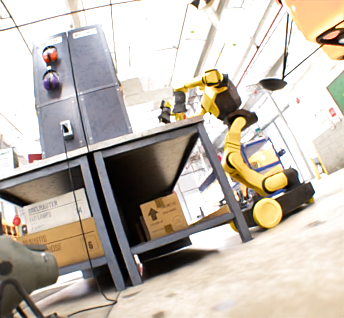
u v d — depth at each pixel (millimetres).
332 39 1393
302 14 1278
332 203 1123
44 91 1500
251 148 2852
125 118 1476
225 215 1343
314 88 5888
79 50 1669
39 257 691
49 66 1587
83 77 1571
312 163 6477
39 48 1651
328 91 5429
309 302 302
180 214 1458
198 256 1523
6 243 603
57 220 1360
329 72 5207
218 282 666
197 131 1539
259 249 912
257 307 370
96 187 1437
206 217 1886
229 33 6445
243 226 1318
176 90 1732
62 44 1683
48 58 1530
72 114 1453
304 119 6671
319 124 6119
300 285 377
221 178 1416
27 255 651
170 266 1517
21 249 646
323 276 365
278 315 307
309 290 340
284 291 386
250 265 714
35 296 1878
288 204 1516
